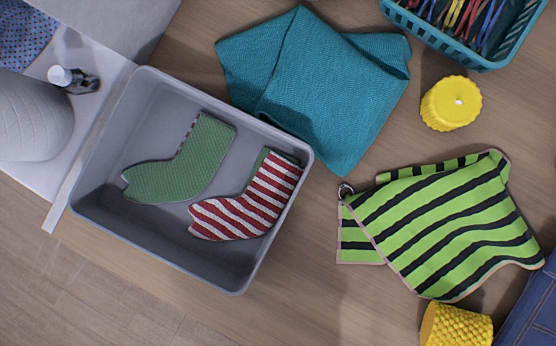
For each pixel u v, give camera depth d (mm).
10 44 695
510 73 661
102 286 1519
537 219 652
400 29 664
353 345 645
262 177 642
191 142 645
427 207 624
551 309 606
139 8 577
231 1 666
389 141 657
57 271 1521
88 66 696
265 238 647
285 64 633
